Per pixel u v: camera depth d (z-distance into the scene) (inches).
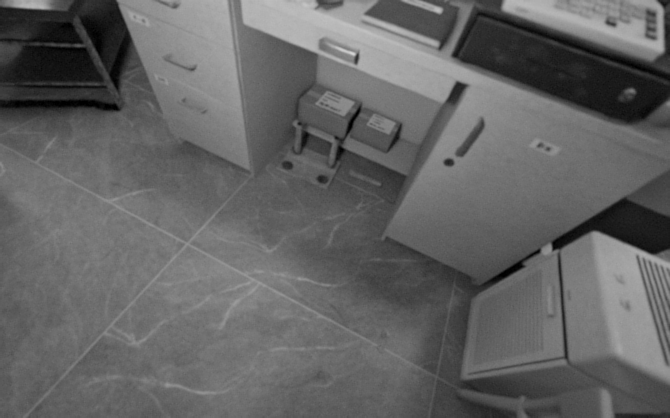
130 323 33.93
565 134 23.24
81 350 31.64
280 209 47.02
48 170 44.25
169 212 43.39
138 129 52.30
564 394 21.51
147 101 57.11
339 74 53.00
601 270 23.27
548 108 21.90
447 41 25.03
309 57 49.16
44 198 41.44
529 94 21.78
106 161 47.00
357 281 41.77
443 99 25.87
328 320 37.85
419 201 35.71
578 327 22.71
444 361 37.19
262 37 34.83
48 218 39.79
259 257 41.49
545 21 19.48
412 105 51.28
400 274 43.59
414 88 26.27
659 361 19.25
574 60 19.36
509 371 27.91
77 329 32.72
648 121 21.96
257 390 32.10
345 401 32.85
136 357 32.08
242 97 36.47
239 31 30.72
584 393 19.77
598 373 21.20
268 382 32.72
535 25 19.33
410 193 35.38
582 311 23.02
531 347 26.56
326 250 43.94
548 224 30.09
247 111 38.80
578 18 19.02
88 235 39.31
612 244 25.03
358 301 40.03
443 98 25.80
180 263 39.10
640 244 31.76
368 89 52.69
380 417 32.49
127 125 52.44
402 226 40.71
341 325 37.75
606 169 23.82
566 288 25.72
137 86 59.29
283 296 38.74
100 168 46.01
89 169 45.57
